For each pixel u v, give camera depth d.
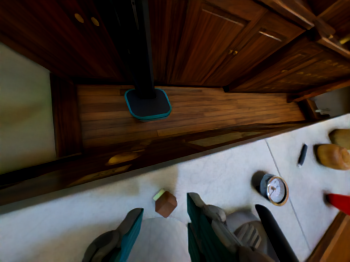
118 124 0.877
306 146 0.217
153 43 0.553
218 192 0.125
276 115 1.800
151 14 0.419
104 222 0.083
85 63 0.617
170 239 0.078
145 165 0.156
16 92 0.458
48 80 0.623
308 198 0.185
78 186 0.097
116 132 0.857
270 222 0.109
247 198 0.138
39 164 0.479
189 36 0.545
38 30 0.414
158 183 0.104
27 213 0.071
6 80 0.434
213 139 0.652
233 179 0.137
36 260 0.067
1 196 0.121
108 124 0.850
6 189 0.144
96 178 0.130
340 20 0.775
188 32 0.520
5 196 0.119
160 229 0.084
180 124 1.088
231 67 0.915
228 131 0.666
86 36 0.466
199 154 0.145
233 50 0.701
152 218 0.094
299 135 0.227
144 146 0.402
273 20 0.527
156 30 0.487
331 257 0.152
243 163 0.150
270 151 0.181
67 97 0.721
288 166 0.186
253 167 0.155
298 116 2.085
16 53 0.493
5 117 0.405
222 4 0.422
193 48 0.631
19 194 0.118
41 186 0.134
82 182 0.124
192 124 1.141
